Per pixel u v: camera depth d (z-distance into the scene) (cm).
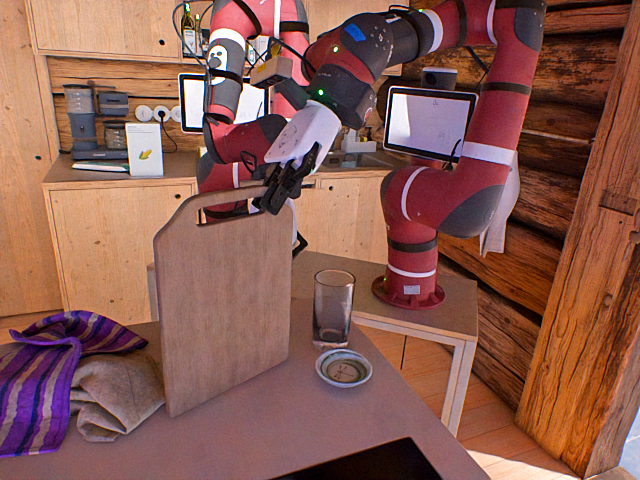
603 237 148.2
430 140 108.0
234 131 94.5
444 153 105.7
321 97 66.0
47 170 228.8
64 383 63.9
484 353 213.1
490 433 186.4
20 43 206.0
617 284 145.6
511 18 84.9
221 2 107.9
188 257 57.7
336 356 78.0
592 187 150.1
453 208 93.6
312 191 213.4
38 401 62.7
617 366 150.5
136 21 196.8
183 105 123.8
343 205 237.4
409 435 63.8
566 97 166.6
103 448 58.7
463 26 92.7
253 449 59.9
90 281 200.4
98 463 56.5
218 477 55.5
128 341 78.7
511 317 195.2
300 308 95.8
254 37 115.4
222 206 129.1
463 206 92.5
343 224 241.7
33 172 226.7
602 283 150.0
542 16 85.7
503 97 86.8
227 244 61.5
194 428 62.7
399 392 72.2
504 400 204.2
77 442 59.3
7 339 228.5
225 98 100.1
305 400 69.3
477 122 90.3
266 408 67.2
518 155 190.2
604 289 149.5
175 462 57.2
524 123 181.9
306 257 146.3
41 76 213.5
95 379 65.0
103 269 200.7
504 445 180.7
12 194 226.6
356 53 65.7
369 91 65.4
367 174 235.1
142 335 83.1
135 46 200.1
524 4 83.9
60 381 64.2
